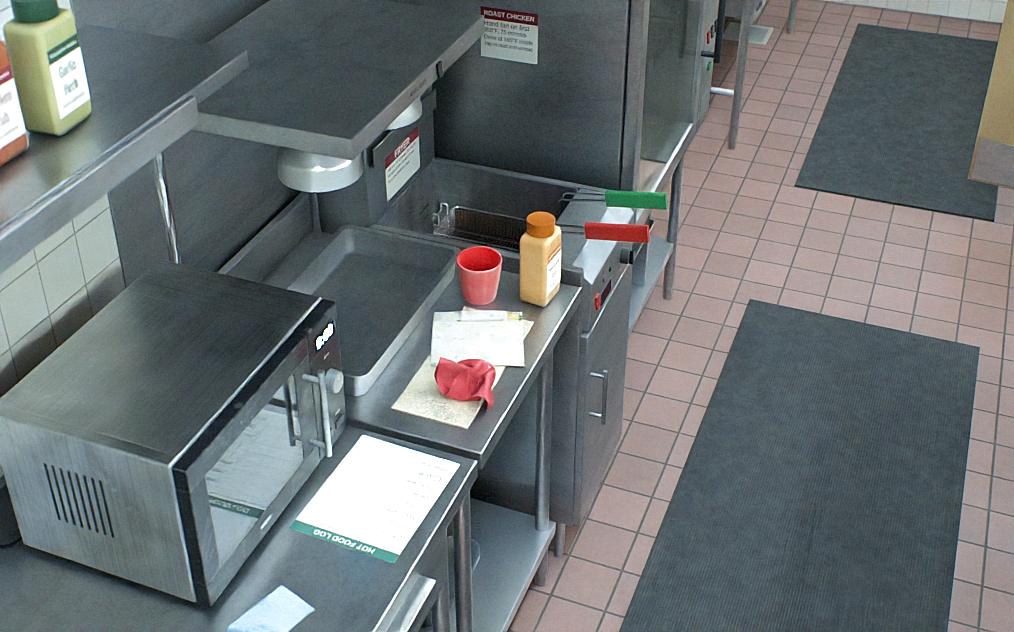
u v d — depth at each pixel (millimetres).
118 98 1940
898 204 5006
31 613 2067
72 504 2057
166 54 2082
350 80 2336
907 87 5916
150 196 2482
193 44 2117
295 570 2140
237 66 2076
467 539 2586
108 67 2040
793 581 3326
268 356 2138
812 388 4014
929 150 5378
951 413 3901
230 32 2540
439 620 2551
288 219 2961
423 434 2436
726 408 3935
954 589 3310
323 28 2552
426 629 2954
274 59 2422
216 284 2324
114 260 2421
